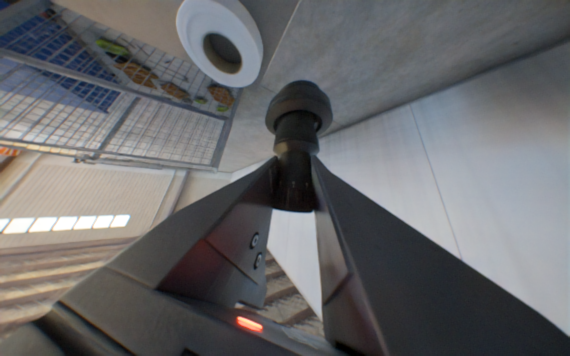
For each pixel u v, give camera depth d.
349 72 0.918
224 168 9.393
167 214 10.104
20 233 6.955
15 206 7.043
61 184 7.973
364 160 1.367
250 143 2.799
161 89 1.077
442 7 0.568
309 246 1.696
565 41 0.637
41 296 4.822
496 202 0.677
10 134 3.945
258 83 0.343
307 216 1.885
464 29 0.635
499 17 0.584
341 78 0.973
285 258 2.057
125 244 8.328
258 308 0.063
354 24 0.651
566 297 0.502
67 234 7.636
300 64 0.889
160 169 10.015
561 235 0.536
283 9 0.194
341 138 1.732
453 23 0.617
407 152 1.065
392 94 1.087
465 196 0.764
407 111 1.147
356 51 0.776
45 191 7.621
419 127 1.042
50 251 7.149
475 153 0.776
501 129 0.723
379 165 1.225
